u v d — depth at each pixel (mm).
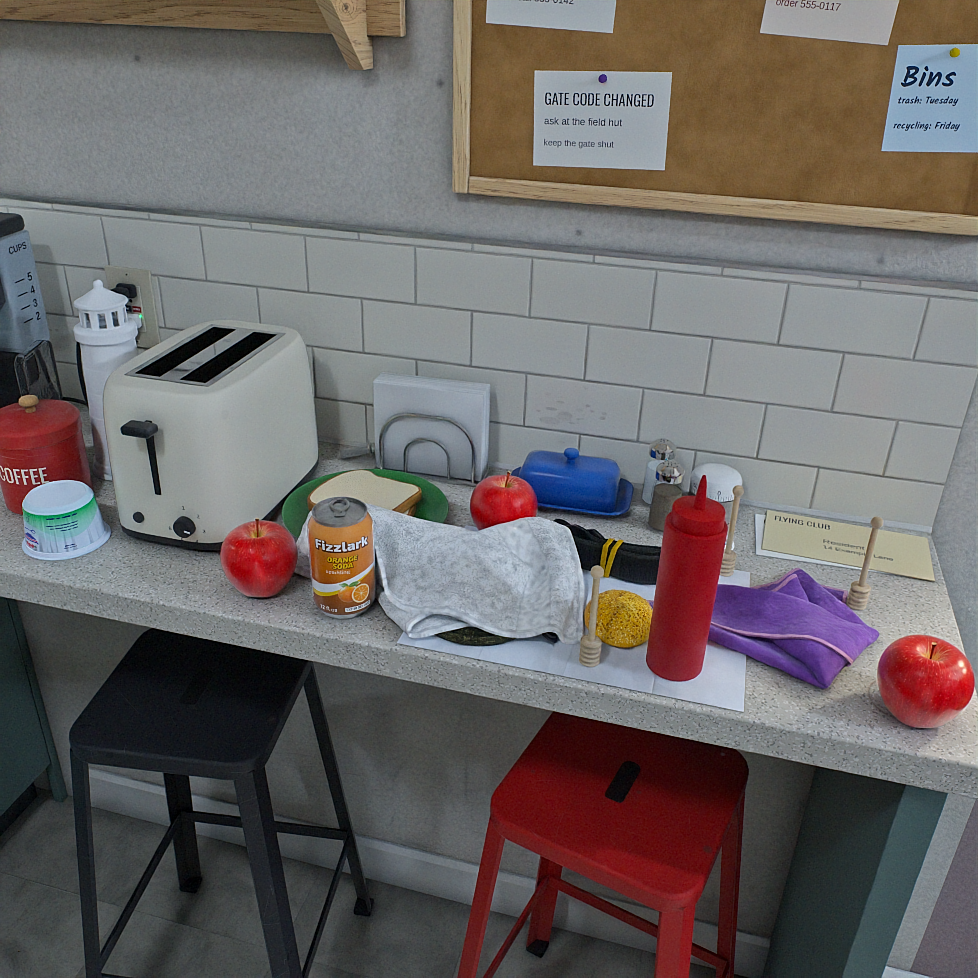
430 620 924
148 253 1252
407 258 1156
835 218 995
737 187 1013
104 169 1221
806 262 1040
